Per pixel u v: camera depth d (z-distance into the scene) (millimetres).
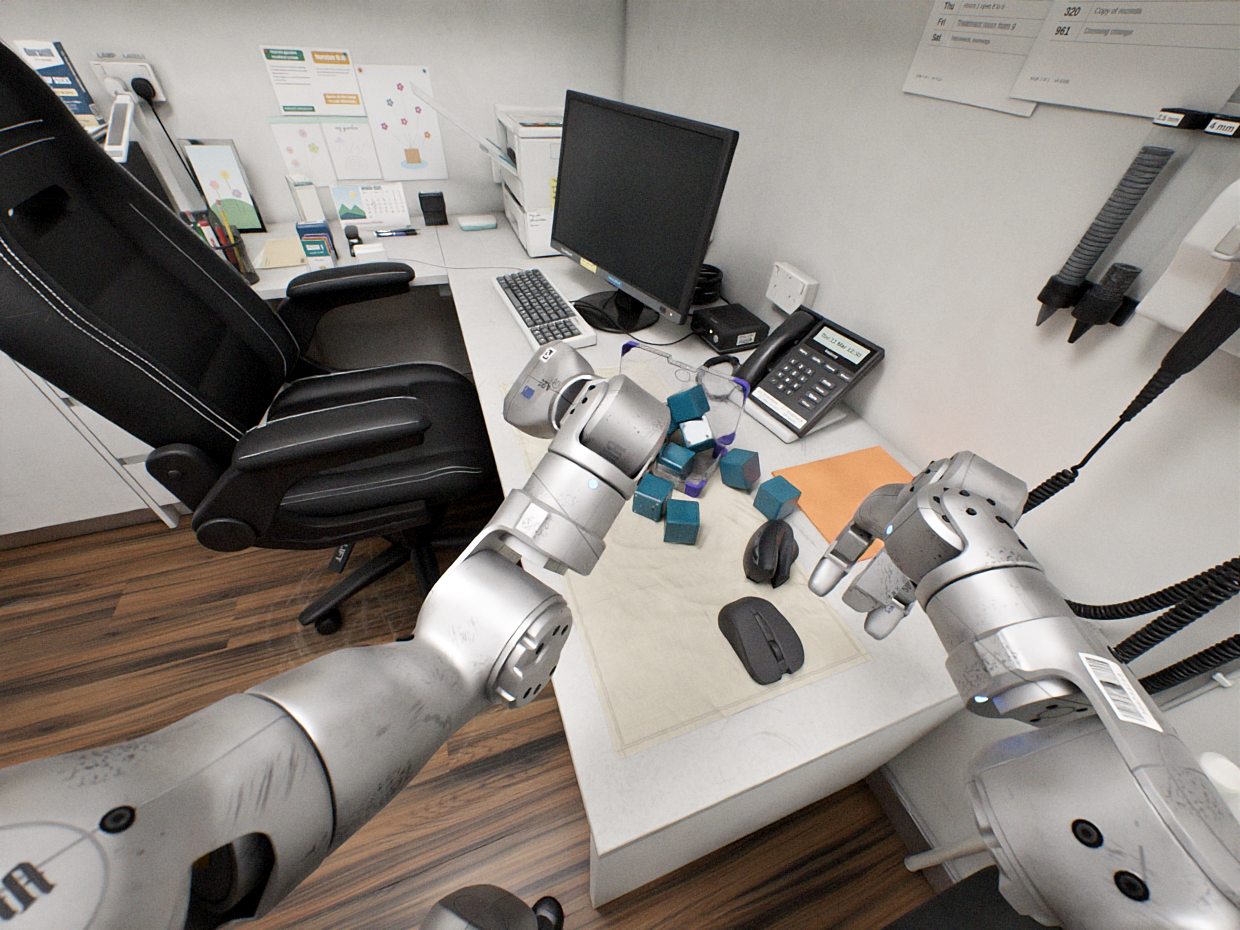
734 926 926
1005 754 202
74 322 622
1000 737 781
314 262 1210
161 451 714
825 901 959
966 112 640
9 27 1107
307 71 1316
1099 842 166
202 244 945
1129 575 577
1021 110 580
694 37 1169
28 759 1063
